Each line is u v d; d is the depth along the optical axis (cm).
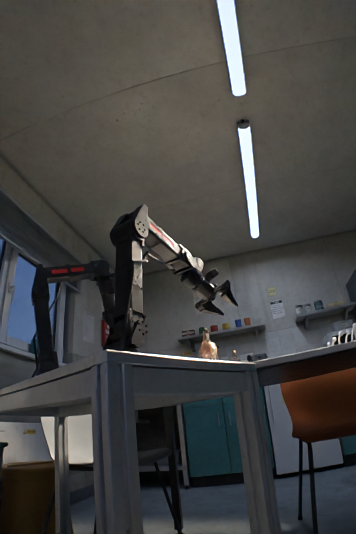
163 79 169.4
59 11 126.6
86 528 141.5
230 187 264.4
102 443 32.9
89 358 38.6
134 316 64.6
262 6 133.5
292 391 150.5
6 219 194.7
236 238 340.6
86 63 153.7
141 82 169.6
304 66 165.4
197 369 47.0
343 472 190.0
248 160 226.5
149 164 231.4
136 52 152.1
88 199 258.5
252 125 206.2
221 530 126.7
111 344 65.5
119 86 170.1
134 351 60.6
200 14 136.2
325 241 351.0
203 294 100.8
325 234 351.0
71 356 248.0
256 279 353.4
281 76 171.8
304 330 313.5
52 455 110.6
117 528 27.1
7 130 184.0
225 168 243.2
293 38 149.4
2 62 143.6
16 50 139.5
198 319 350.3
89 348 277.6
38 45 139.6
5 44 135.6
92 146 208.8
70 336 256.5
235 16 132.9
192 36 146.8
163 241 88.4
